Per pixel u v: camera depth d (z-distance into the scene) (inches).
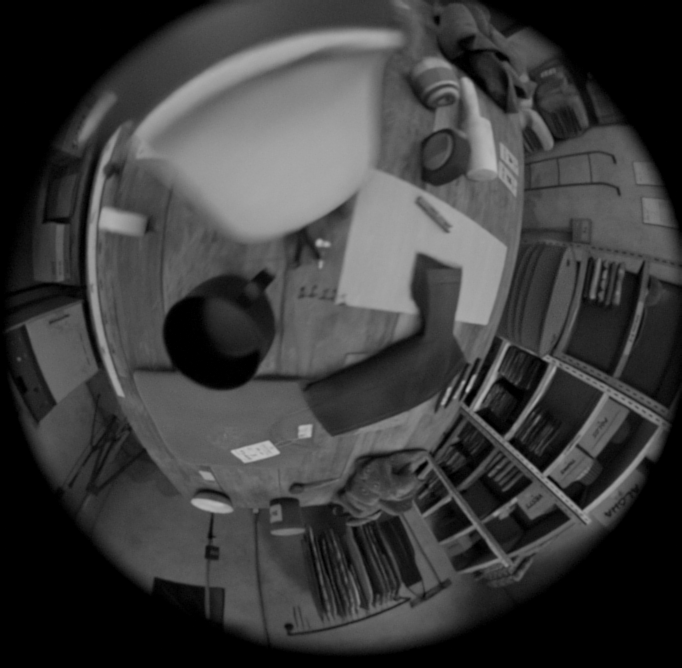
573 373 22.13
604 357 20.26
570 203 27.66
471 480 40.85
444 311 9.60
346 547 32.50
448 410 15.77
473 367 14.16
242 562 23.12
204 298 6.67
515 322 25.00
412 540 39.93
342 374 9.28
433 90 4.90
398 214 8.21
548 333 21.98
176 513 29.12
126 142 2.83
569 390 28.68
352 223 7.79
